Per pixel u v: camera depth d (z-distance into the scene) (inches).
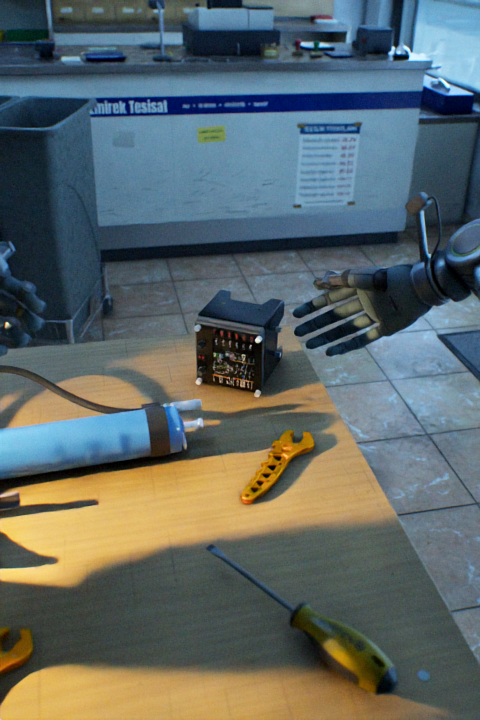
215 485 31.95
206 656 24.29
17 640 24.70
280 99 128.01
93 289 108.31
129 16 182.57
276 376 40.09
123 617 25.63
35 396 37.87
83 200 99.34
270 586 26.99
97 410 34.38
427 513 78.29
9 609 25.83
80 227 99.70
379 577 27.48
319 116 131.20
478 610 66.97
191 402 34.91
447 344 111.39
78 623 25.36
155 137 126.61
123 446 32.01
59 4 177.92
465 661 24.32
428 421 93.47
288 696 23.06
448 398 98.31
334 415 36.88
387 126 135.00
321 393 38.66
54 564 27.73
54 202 90.30
